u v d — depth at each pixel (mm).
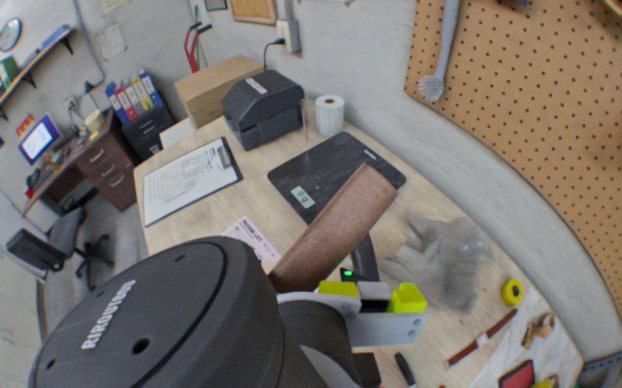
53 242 998
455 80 336
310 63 710
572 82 136
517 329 310
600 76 79
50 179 1018
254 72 862
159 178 636
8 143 727
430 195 535
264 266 465
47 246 766
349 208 187
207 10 1108
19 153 897
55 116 1100
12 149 799
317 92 783
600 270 159
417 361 327
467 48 274
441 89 356
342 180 541
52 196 1335
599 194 152
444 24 264
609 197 131
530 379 218
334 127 654
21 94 656
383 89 533
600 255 160
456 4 220
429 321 369
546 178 257
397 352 344
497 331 320
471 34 250
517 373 241
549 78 173
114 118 1430
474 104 331
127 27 1140
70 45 840
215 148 682
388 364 333
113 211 1719
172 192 591
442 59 321
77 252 1196
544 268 327
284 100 602
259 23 790
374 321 127
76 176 1479
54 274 1312
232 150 679
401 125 555
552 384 183
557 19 97
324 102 620
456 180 491
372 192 185
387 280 428
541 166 259
